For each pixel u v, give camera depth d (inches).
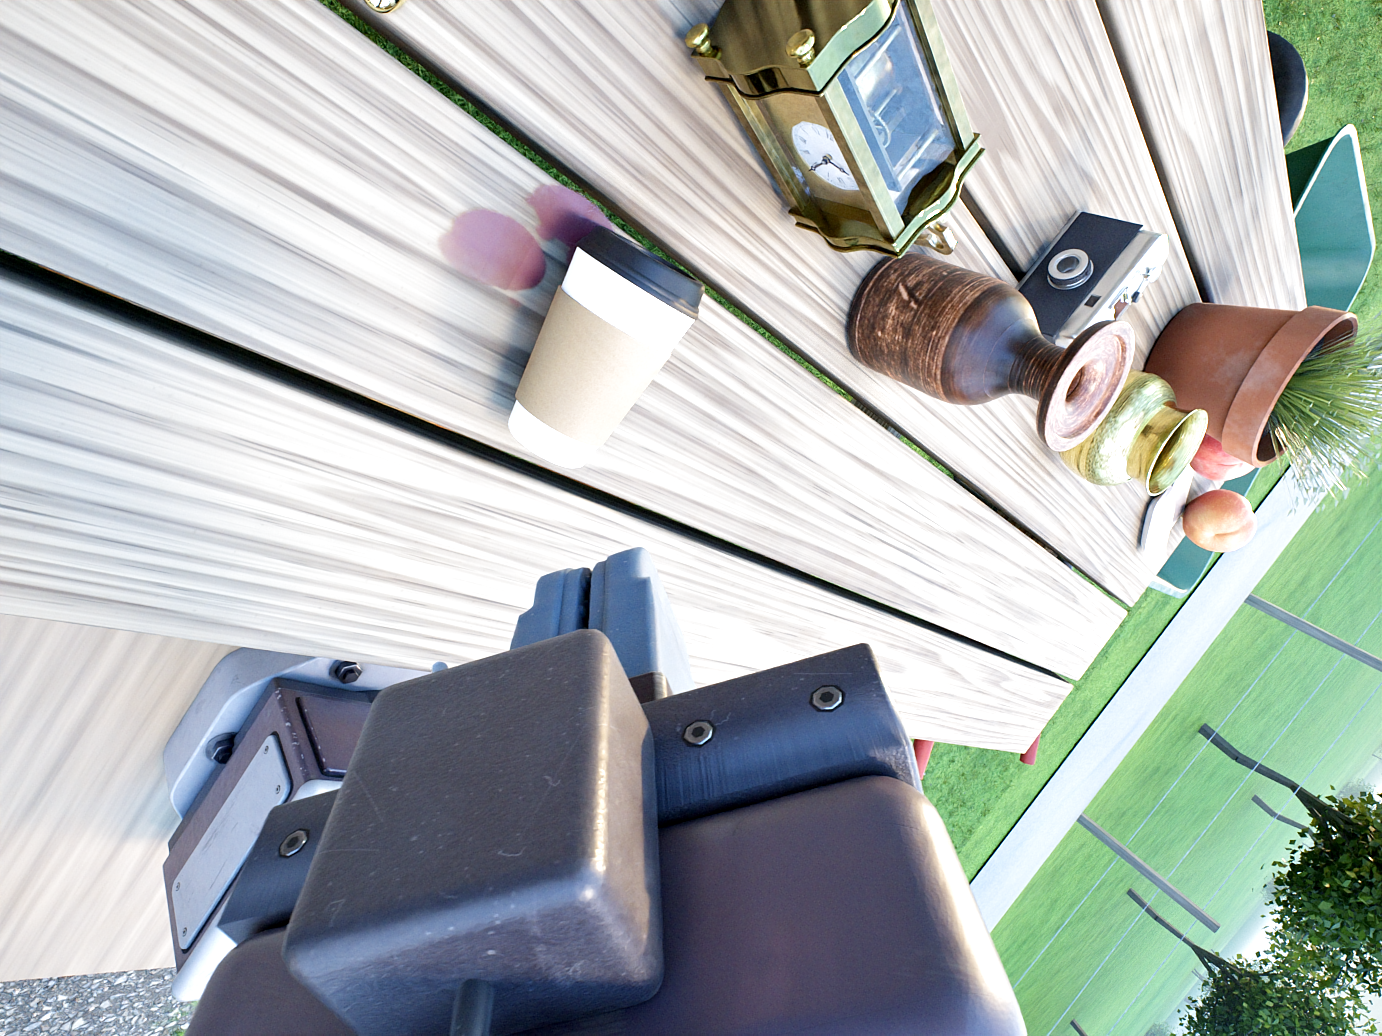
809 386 20.79
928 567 29.47
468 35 12.29
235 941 4.15
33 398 11.32
